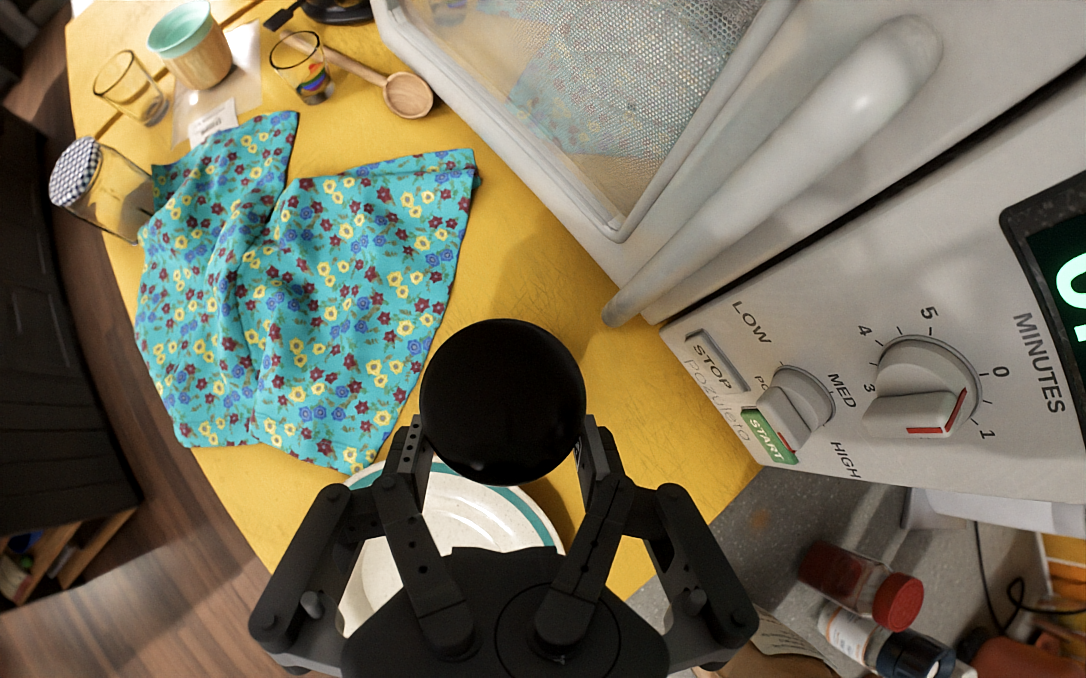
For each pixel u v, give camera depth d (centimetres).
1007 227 6.0
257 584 108.9
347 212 30.1
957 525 28.8
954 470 11.3
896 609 18.0
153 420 115.1
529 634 8.8
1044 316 5.9
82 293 120.5
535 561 10.8
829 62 7.9
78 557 92.9
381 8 26.9
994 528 29.7
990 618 27.8
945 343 9.5
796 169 7.2
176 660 100.8
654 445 29.7
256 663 103.8
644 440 29.8
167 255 29.5
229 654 103.5
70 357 102.9
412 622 9.0
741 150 12.7
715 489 29.4
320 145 32.5
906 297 10.2
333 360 29.1
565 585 9.4
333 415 28.5
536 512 26.8
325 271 30.3
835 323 13.9
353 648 8.1
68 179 21.2
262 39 34.6
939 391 9.6
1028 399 7.2
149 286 29.8
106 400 114.8
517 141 26.1
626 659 8.2
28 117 134.6
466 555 11.1
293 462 28.5
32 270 97.9
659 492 13.1
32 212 107.4
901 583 18.6
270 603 8.7
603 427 17.0
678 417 30.1
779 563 29.1
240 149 31.2
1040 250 5.4
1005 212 5.9
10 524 52.0
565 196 26.5
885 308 11.3
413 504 12.4
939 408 9.1
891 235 9.6
